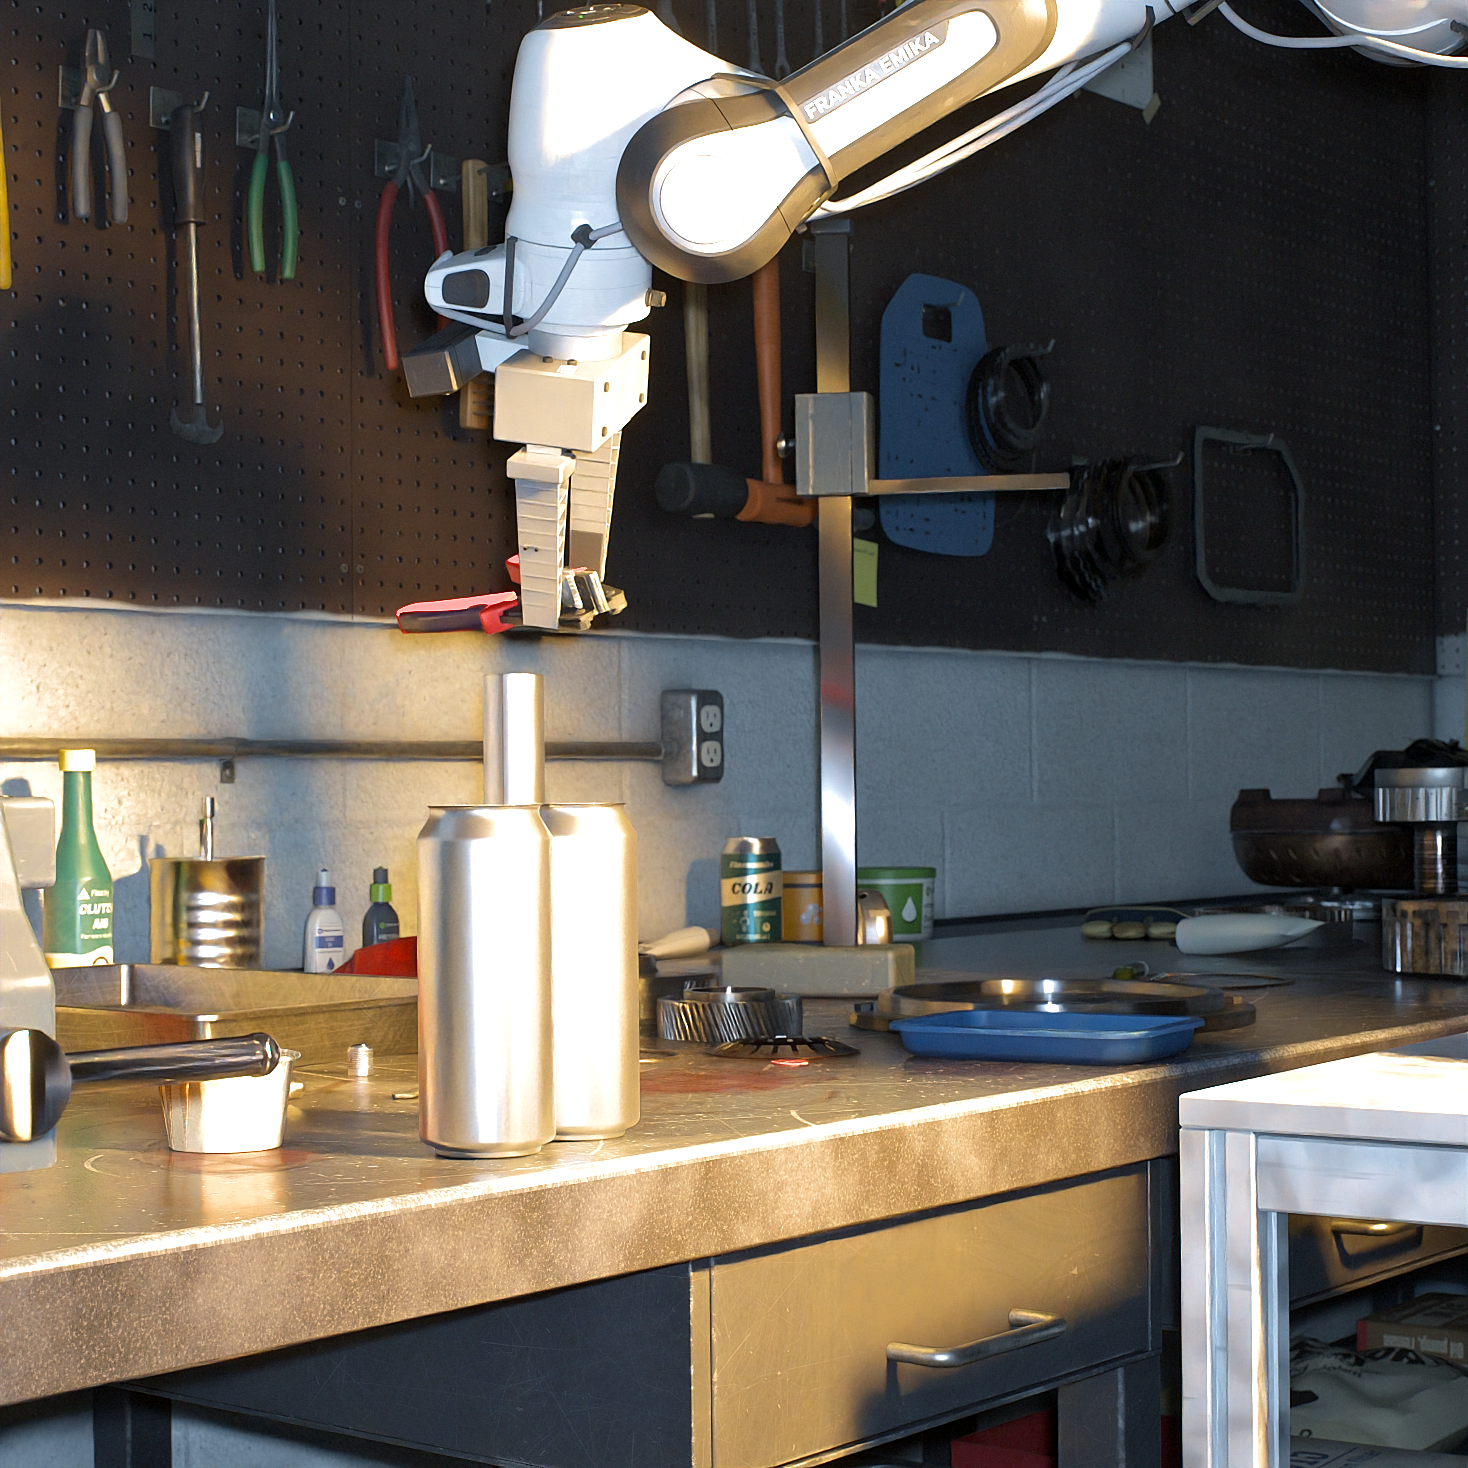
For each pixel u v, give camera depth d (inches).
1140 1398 69.83
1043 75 144.75
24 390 94.34
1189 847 156.35
